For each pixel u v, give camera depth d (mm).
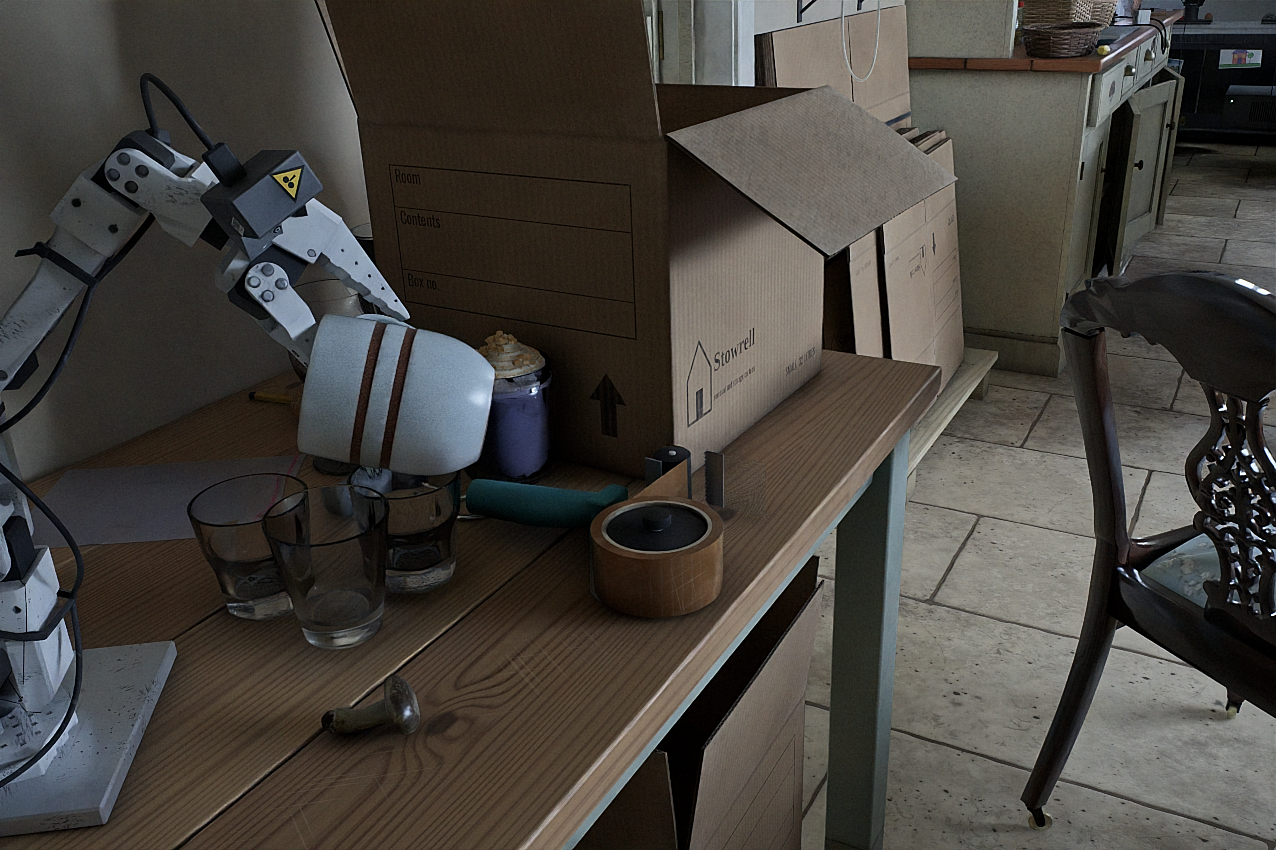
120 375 1151
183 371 1218
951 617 2181
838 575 1335
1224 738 1830
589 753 676
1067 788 1737
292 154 525
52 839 626
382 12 952
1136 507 2566
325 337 603
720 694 1390
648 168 894
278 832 625
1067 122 3054
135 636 812
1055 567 2336
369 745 690
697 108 1213
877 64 2852
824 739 1863
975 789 1742
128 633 816
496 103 943
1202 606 1451
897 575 1349
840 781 1450
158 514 990
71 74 1051
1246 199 5327
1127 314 1250
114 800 648
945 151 2944
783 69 2356
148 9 1109
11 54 1000
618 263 942
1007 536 2462
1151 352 3482
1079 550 2395
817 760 1816
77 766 662
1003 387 3260
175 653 782
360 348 604
